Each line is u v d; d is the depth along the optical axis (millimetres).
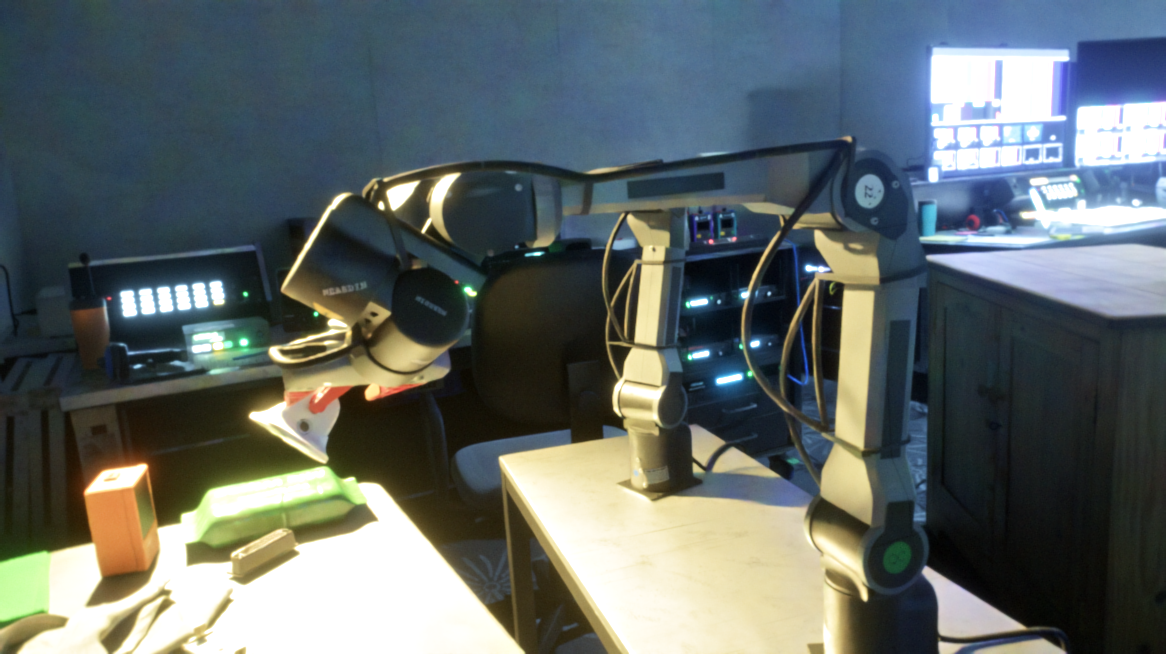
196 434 2529
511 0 4933
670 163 526
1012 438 1921
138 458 2364
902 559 638
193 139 4229
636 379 1106
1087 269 1964
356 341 527
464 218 501
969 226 4052
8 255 3454
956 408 2264
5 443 1899
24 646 771
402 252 500
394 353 526
